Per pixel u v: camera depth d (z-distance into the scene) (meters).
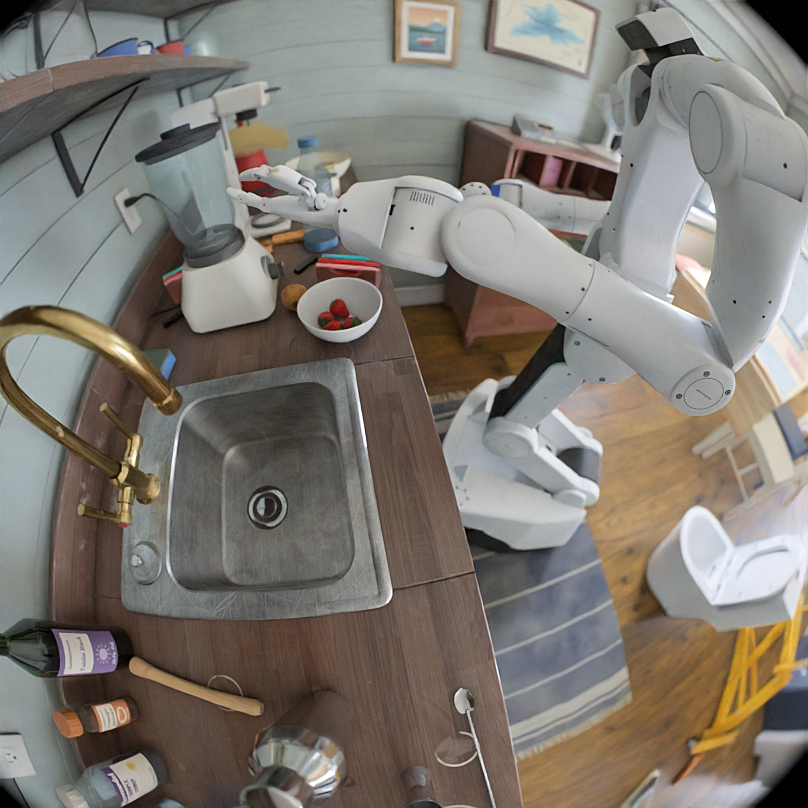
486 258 0.258
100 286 0.470
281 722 0.174
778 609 0.367
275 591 0.349
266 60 0.676
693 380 0.240
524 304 1.539
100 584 0.322
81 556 0.313
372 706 0.276
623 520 1.241
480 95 0.924
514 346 1.803
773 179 0.068
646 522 1.224
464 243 0.258
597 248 0.463
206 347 0.568
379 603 0.345
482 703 0.274
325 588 0.354
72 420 0.388
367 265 0.598
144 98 0.443
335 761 0.143
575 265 0.250
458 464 1.092
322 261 0.611
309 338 0.574
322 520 0.556
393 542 0.390
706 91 0.068
